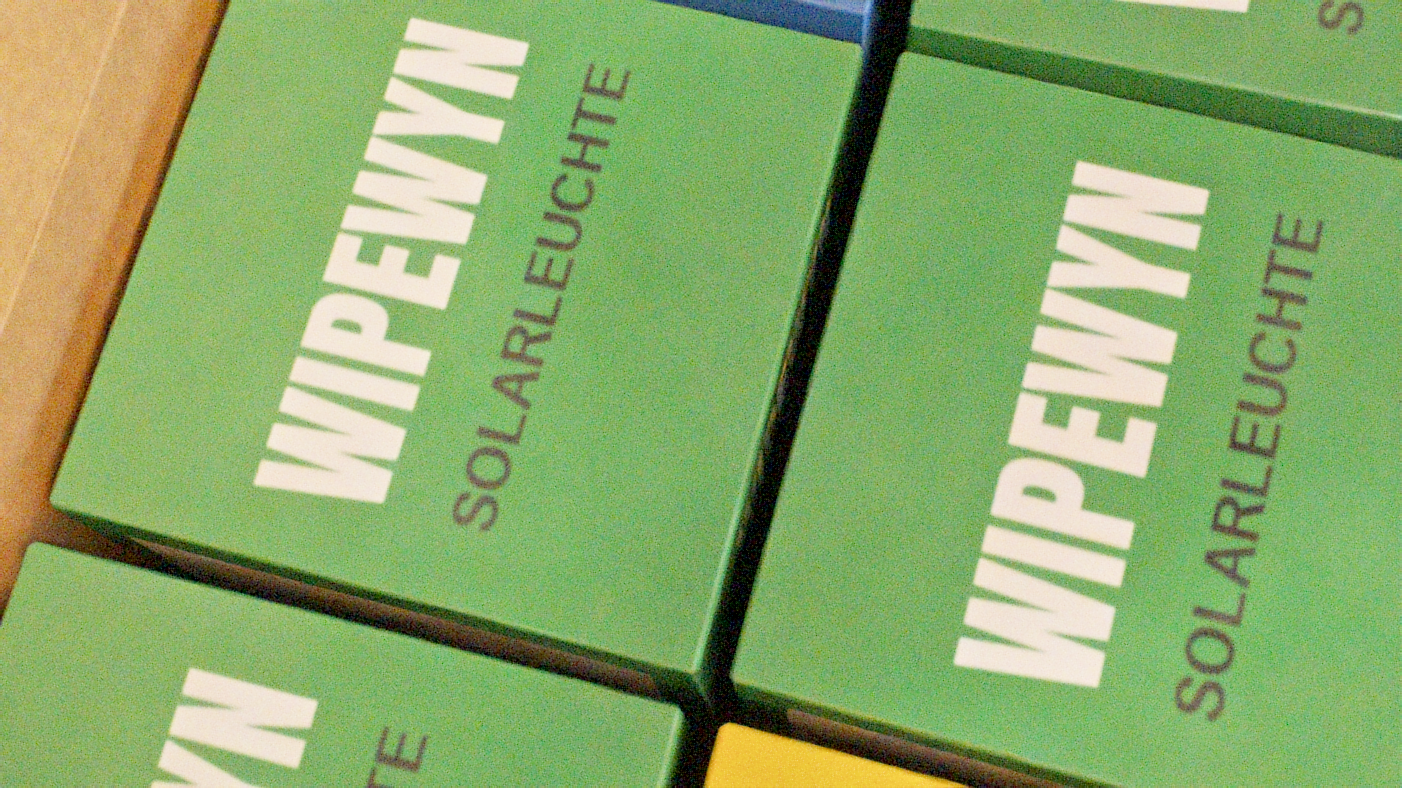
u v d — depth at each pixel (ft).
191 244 0.978
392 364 0.952
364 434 0.942
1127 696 0.880
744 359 0.939
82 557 0.936
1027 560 0.901
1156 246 0.940
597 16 0.998
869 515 0.913
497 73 0.993
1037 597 0.896
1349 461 0.903
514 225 0.968
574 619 0.909
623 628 0.906
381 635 0.914
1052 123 0.963
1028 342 0.931
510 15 1.002
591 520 0.922
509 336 0.951
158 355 0.962
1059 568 0.899
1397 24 0.964
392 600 0.936
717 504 0.919
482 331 0.953
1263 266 0.933
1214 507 0.902
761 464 0.972
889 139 0.967
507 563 0.919
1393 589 0.885
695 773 1.040
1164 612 0.889
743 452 0.926
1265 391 0.916
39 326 0.956
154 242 0.980
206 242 0.978
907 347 0.935
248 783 0.898
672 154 0.973
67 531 1.043
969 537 0.906
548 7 1.002
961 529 0.907
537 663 1.042
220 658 0.916
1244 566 0.893
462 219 0.971
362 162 0.984
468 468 0.934
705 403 0.934
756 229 0.958
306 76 1.001
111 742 0.908
